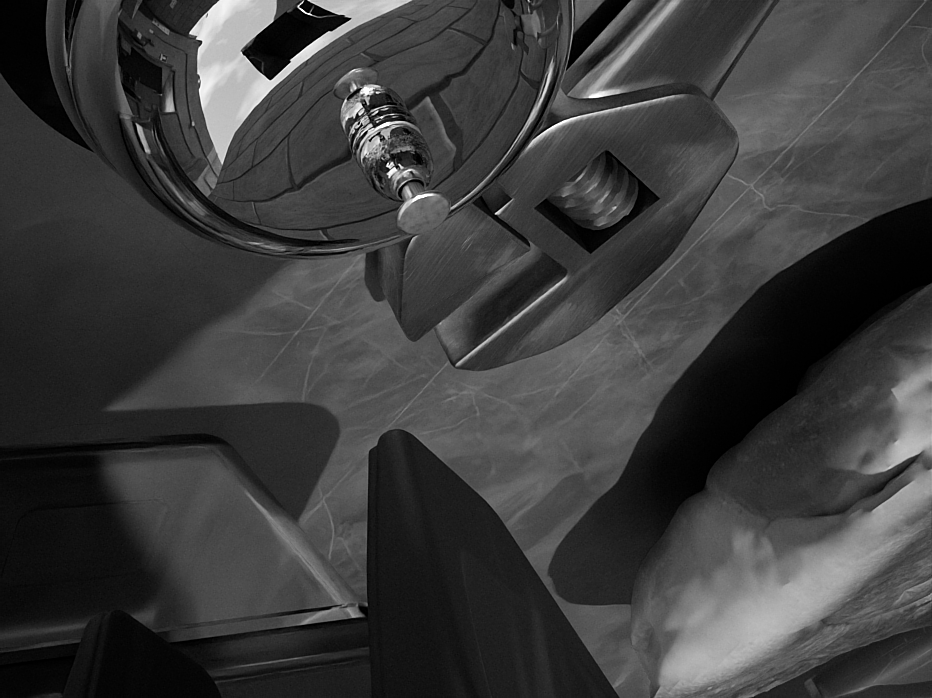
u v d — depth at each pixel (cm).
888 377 30.1
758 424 33.5
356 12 17.3
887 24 27.9
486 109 19.1
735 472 33.4
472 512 11.3
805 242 32.4
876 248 33.6
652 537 40.3
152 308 26.3
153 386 27.9
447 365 30.9
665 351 33.6
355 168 18.9
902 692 49.5
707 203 30.0
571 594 41.1
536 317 28.1
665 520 39.8
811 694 49.9
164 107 17.8
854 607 34.6
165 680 12.4
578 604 41.7
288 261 26.7
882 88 29.3
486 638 10.1
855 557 30.5
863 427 30.3
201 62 17.4
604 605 42.4
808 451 31.4
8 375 26.2
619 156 25.6
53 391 27.0
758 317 34.0
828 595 32.2
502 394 32.4
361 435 31.6
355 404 30.7
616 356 33.0
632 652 45.7
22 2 19.7
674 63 24.9
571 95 24.8
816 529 31.0
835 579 31.4
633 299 31.6
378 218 19.9
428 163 18.3
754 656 34.5
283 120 17.9
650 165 26.1
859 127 30.0
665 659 35.1
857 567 30.9
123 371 27.3
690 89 25.2
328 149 18.5
